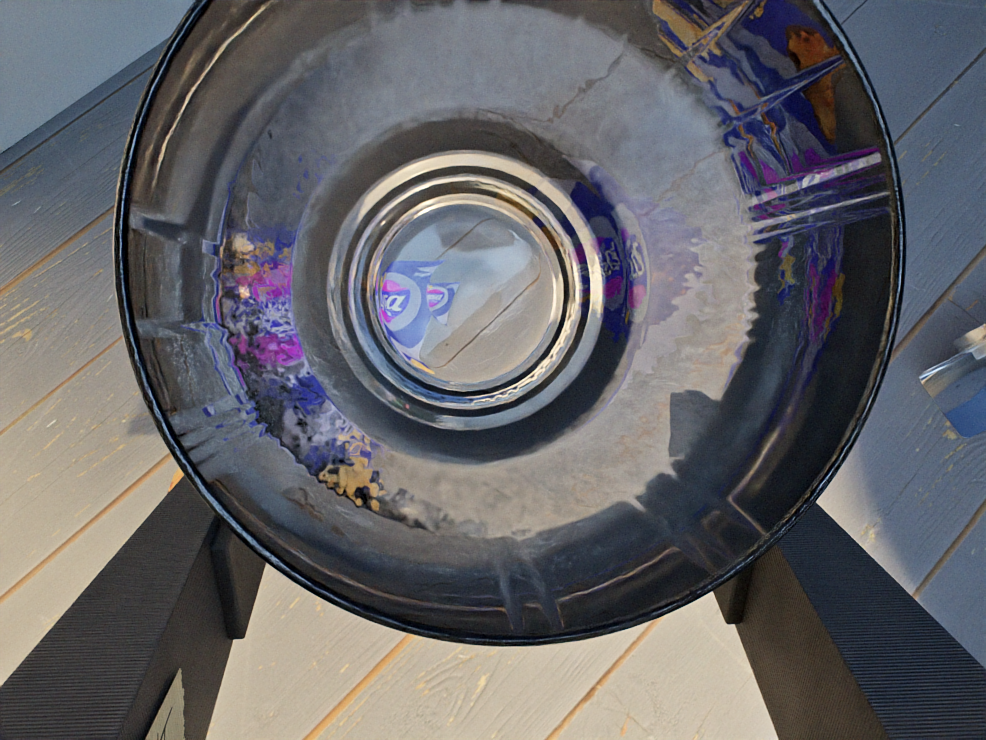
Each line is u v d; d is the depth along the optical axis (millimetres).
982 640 358
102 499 406
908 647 75
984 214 444
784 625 87
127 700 69
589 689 358
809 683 81
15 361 440
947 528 378
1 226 477
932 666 73
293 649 372
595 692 358
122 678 71
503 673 363
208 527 90
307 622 377
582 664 363
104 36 497
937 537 376
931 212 446
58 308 452
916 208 448
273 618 378
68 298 454
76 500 407
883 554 375
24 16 455
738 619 100
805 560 86
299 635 374
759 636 94
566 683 360
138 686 70
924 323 420
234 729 360
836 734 75
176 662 79
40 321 449
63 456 416
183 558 86
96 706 68
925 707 69
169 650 78
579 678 361
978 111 471
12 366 439
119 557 86
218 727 361
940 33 496
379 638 372
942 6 505
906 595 81
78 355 439
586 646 366
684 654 362
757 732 348
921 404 402
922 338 417
